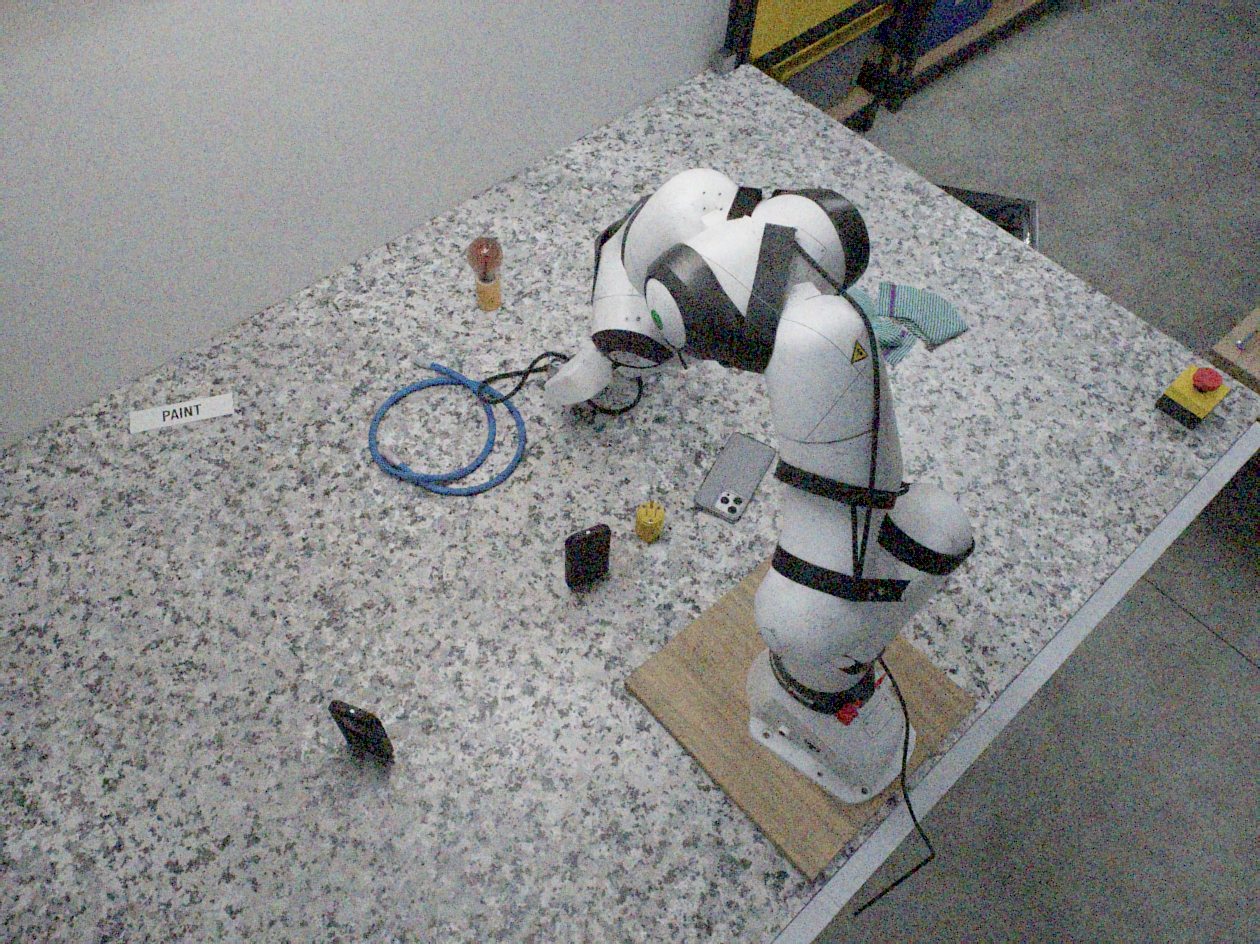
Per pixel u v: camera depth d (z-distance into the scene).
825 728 1.170
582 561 1.320
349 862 1.164
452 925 1.131
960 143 3.318
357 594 1.356
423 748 1.242
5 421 1.432
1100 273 3.002
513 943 1.124
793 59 2.842
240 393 1.537
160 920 1.123
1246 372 2.211
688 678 1.289
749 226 0.876
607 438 1.518
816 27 2.742
